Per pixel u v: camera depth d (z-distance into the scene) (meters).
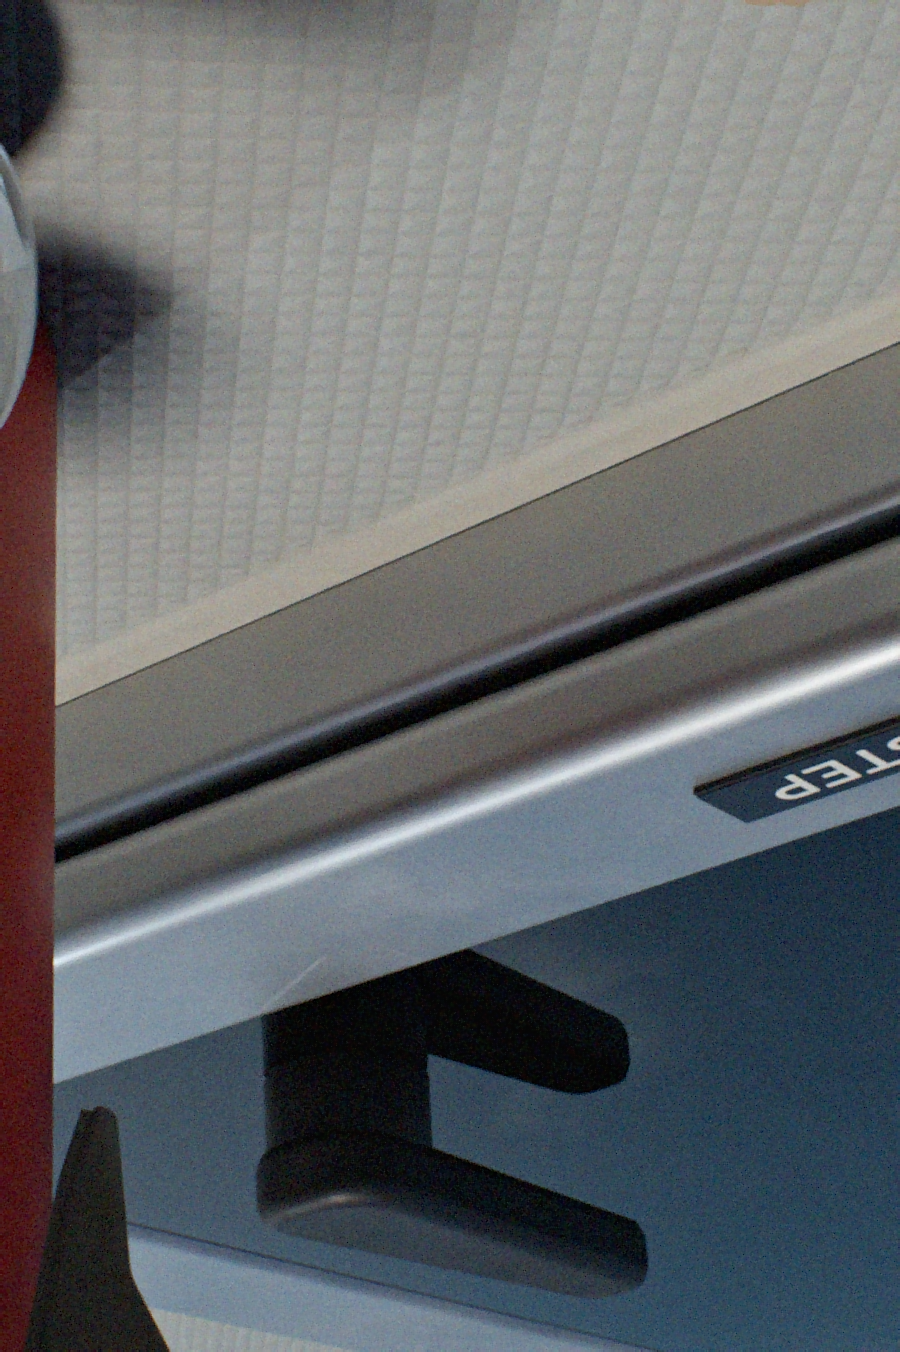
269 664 0.424
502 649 0.396
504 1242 0.508
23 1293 0.292
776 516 0.371
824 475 0.368
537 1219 0.515
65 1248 0.216
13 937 0.307
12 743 0.316
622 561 0.386
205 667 0.433
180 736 0.431
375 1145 0.480
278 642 0.424
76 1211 0.222
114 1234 0.219
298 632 0.422
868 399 0.368
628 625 0.387
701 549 0.378
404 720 0.411
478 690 0.403
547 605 0.392
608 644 0.392
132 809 0.436
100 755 0.442
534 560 0.396
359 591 0.417
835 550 0.370
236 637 0.430
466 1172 0.499
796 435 0.374
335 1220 0.486
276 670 0.423
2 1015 0.301
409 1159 0.485
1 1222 0.292
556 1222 0.520
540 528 0.398
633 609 0.384
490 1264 0.520
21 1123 0.300
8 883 0.309
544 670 0.398
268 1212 0.485
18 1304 0.291
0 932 0.305
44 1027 0.311
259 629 0.428
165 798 0.432
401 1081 0.491
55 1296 0.209
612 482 0.392
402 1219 0.488
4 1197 0.293
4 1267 0.290
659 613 0.384
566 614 0.390
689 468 0.384
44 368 0.346
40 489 0.337
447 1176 0.493
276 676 0.422
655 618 0.385
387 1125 0.485
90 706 0.447
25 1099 0.302
